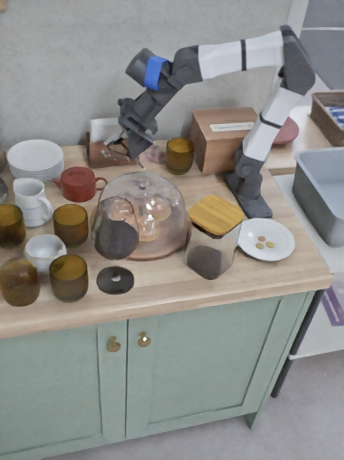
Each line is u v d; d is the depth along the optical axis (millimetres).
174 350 1327
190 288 1120
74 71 1311
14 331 1021
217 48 1081
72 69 1306
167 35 1307
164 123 1496
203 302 1121
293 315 1341
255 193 1334
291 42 1027
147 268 1151
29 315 1028
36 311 1037
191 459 1753
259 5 1314
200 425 1844
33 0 1165
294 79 1084
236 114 1435
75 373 1282
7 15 1174
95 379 1328
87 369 1283
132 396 1430
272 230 1259
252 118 1428
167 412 1581
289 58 1051
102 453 1738
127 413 1497
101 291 1090
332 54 4318
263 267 1188
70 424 1471
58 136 1435
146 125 1176
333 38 4573
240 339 1375
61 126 1415
